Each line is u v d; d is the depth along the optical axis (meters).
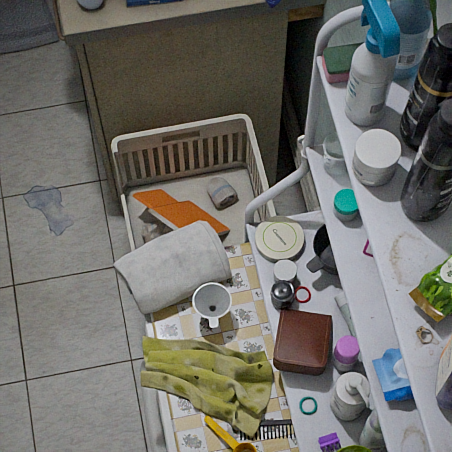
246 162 2.673
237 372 1.830
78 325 2.824
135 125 2.532
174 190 2.676
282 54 2.382
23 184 3.006
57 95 3.133
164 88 2.412
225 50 2.323
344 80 1.457
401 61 1.418
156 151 2.665
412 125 1.366
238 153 2.640
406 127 1.384
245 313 1.914
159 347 1.883
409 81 1.461
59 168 3.027
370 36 1.284
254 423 1.815
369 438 1.674
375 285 1.610
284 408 1.838
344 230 1.650
